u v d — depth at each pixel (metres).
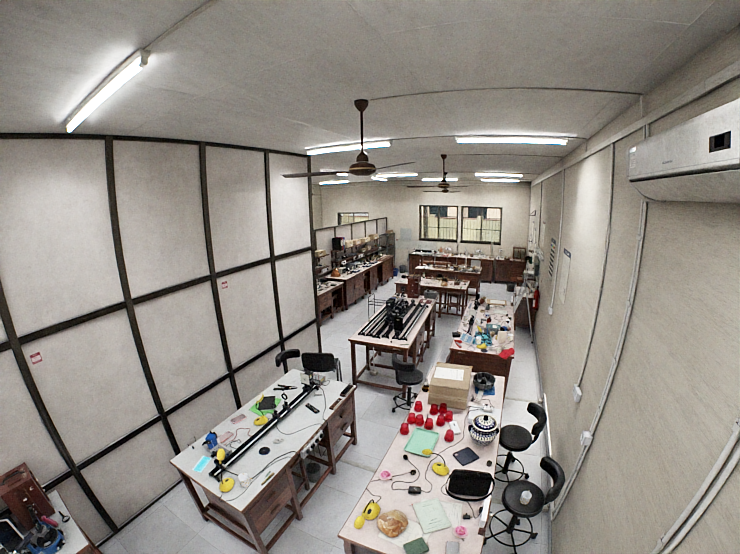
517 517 2.076
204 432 3.089
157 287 2.541
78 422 1.789
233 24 0.878
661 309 1.199
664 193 0.995
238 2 0.750
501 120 2.372
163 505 2.357
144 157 2.240
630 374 1.454
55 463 1.552
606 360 1.892
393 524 1.607
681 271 1.036
